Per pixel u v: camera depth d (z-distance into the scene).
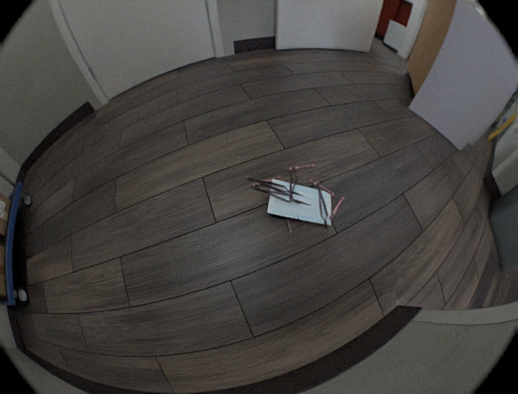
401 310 0.286
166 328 0.331
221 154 0.549
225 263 0.407
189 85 0.765
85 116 0.774
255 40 0.877
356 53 1.027
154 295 0.368
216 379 0.271
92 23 0.340
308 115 0.623
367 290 0.356
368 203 0.460
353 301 0.348
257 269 0.399
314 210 0.446
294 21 0.760
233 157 0.542
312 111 0.634
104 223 0.456
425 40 0.455
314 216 0.439
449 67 0.324
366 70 0.866
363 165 0.520
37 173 0.617
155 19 0.542
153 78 0.867
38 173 0.615
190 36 0.731
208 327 0.338
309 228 0.438
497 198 0.356
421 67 0.539
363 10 0.669
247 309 0.358
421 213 0.433
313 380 0.212
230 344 0.319
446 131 0.575
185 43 0.759
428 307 0.296
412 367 0.105
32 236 0.418
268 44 0.927
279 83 0.732
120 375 0.235
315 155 0.537
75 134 0.713
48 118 0.569
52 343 0.201
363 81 0.781
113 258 0.407
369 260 0.390
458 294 0.279
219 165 0.531
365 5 0.623
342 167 0.516
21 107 0.321
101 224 0.454
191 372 0.277
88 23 0.322
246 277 0.391
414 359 0.119
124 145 0.604
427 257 0.368
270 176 0.508
